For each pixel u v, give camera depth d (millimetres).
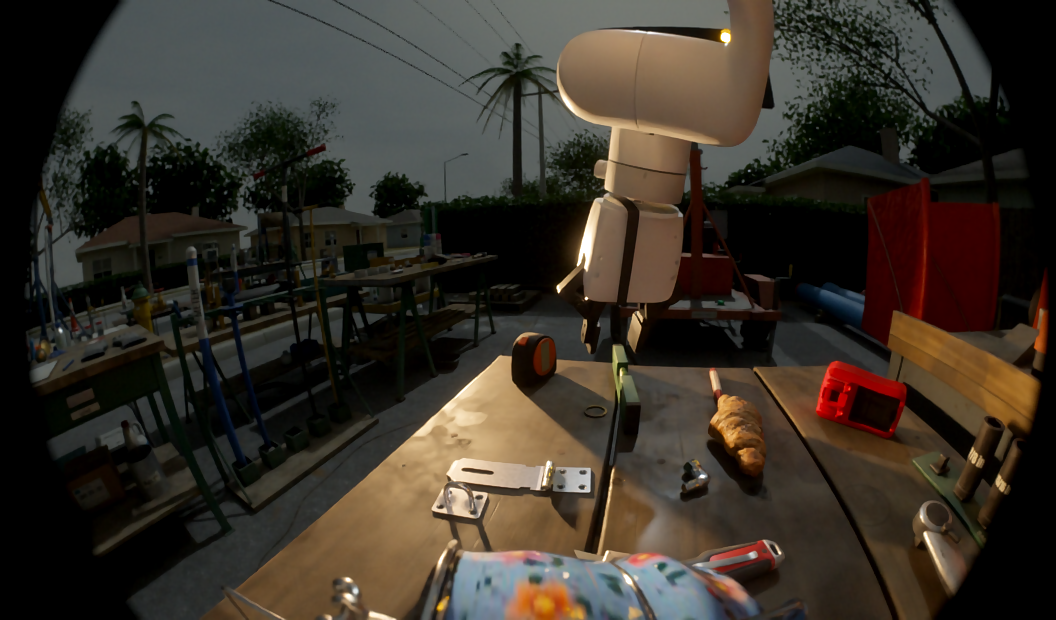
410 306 2247
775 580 157
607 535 244
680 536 230
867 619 81
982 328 377
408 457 358
